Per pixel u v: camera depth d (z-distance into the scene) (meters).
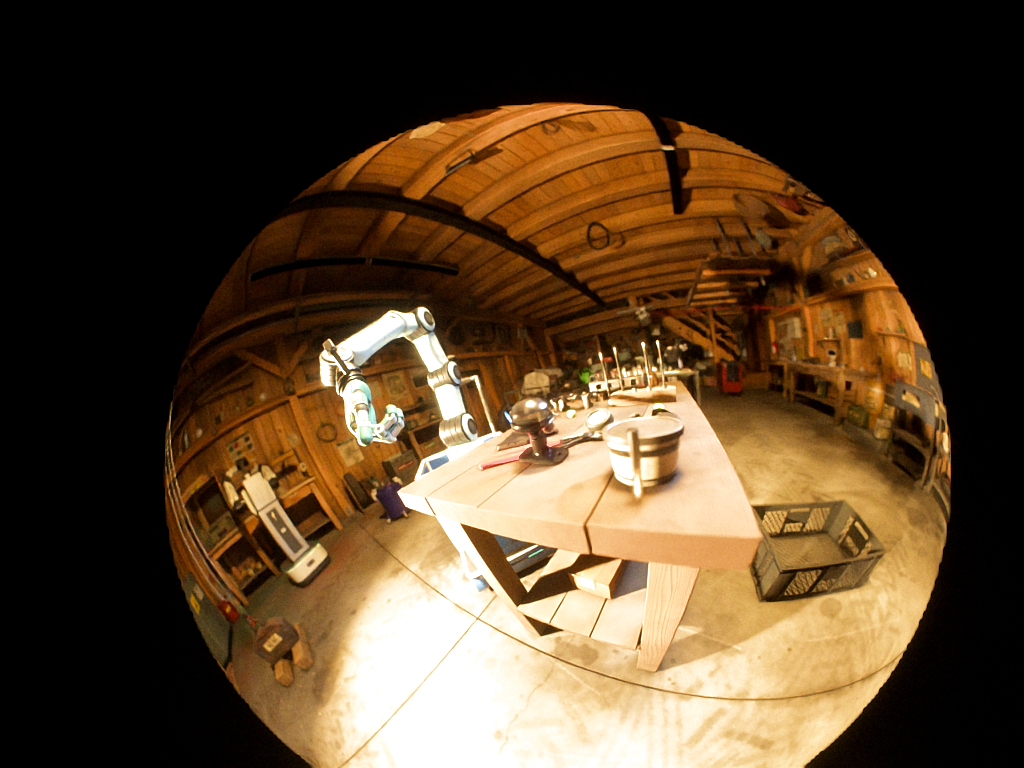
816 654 0.280
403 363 3.140
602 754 0.296
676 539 0.157
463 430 0.772
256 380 1.137
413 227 1.254
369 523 2.138
